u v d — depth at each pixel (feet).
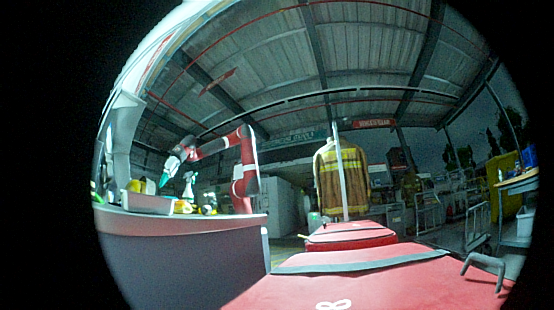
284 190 16.290
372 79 8.609
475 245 1.913
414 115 12.439
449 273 0.372
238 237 1.110
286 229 15.315
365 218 11.590
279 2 2.347
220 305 0.618
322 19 3.828
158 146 11.065
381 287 0.485
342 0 1.879
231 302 0.422
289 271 0.824
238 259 1.031
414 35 3.504
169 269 0.369
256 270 1.241
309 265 0.890
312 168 16.695
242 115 8.822
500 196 1.412
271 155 14.675
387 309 0.306
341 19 3.743
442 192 9.259
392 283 0.493
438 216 8.496
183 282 0.426
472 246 1.989
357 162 4.637
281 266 0.980
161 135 9.607
